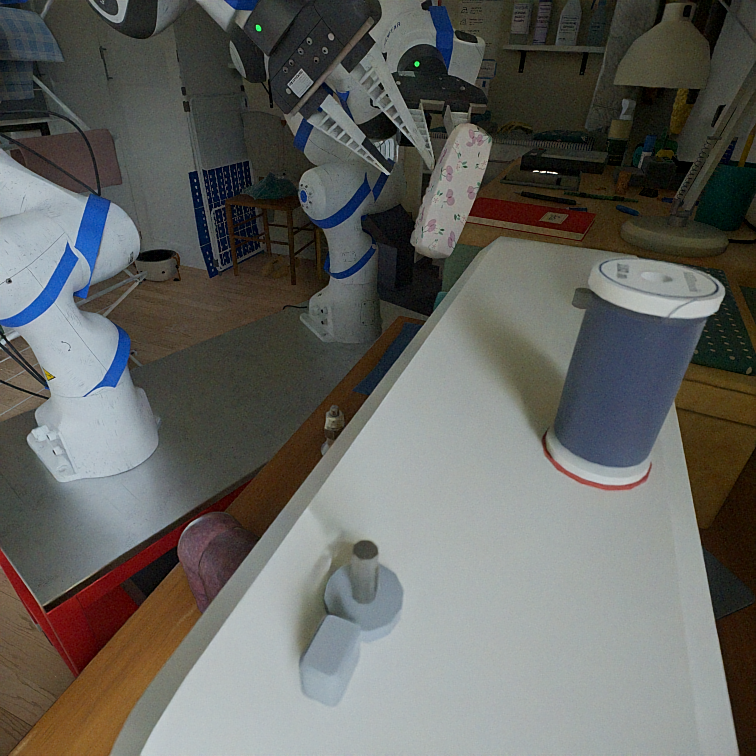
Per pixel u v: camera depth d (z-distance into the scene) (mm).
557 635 103
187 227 2949
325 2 430
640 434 131
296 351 1135
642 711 91
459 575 115
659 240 716
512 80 2430
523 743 86
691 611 112
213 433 877
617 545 123
